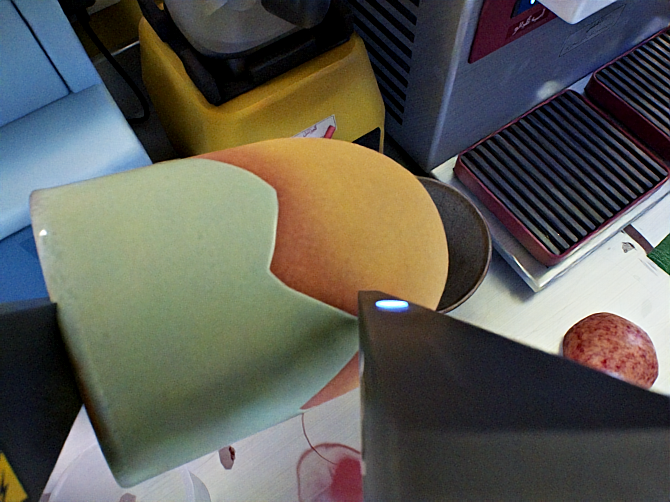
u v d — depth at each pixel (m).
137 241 0.111
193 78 0.376
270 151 0.140
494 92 0.488
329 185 0.132
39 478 0.094
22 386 0.090
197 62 0.368
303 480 0.426
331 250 0.125
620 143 0.532
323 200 0.129
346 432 0.443
